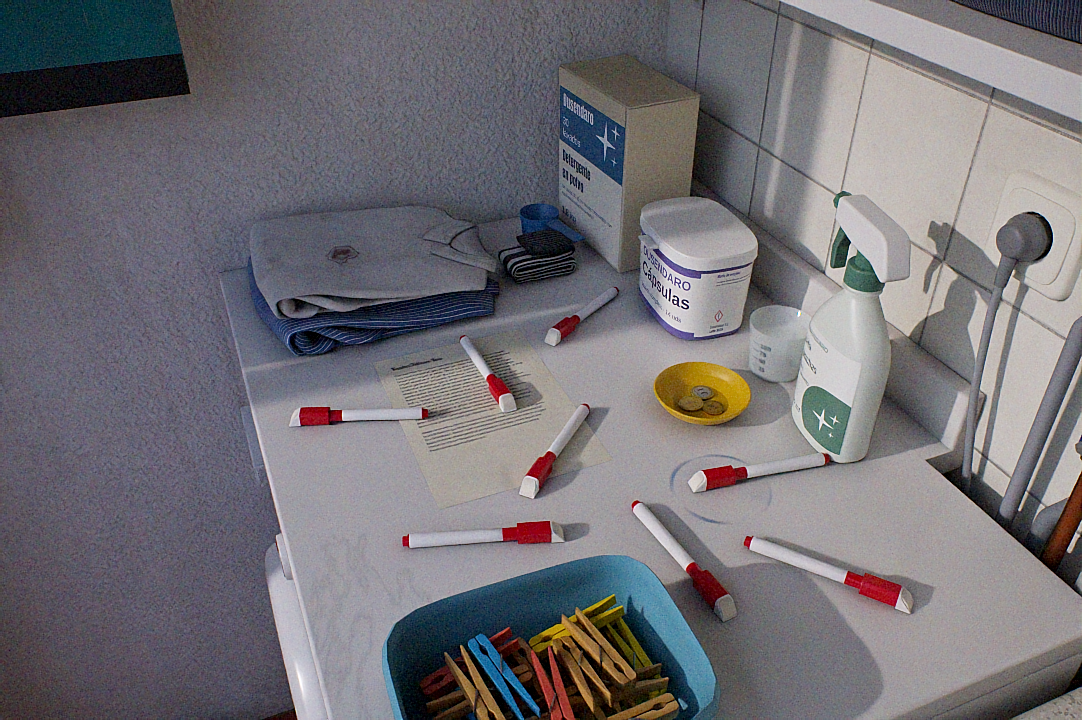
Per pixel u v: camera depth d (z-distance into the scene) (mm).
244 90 1020
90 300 1082
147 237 1068
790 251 1035
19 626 1300
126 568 1318
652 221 995
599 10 1134
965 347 830
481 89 1130
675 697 623
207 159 1046
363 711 623
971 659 657
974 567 729
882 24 500
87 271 1062
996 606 697
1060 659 686
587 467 826
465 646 653
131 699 1464
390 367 953
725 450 845
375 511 781
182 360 1172
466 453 841
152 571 1339
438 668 643
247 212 1099
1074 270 699
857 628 680
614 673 598
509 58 1122
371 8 1026
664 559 736
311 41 1020
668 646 636
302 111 1058
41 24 841
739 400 889
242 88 1018
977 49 445
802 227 1015
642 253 1030
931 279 850
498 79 1131
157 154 1021
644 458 836
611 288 1062
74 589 1302
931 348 870
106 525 1264
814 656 660
